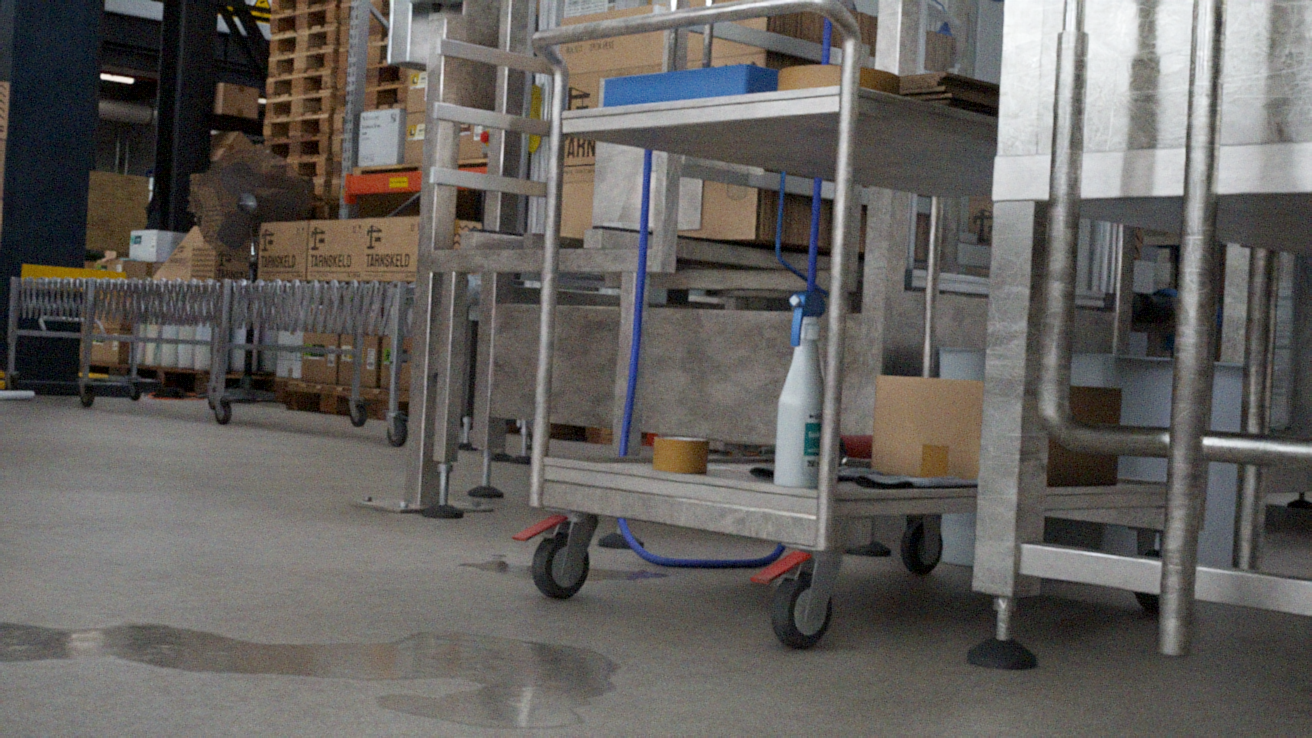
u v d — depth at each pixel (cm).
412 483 407.8
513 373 443.0
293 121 1216.7
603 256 354.6
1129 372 329.3
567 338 428.8
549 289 272.8
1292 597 202.1
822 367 370.7
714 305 502.4
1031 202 228.1
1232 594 207.5
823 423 231.8
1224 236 262.8
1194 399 200.6
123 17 1885.1
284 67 1241.7
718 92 253.8
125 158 2270.3
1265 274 290.9
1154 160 215.2
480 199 1022.3
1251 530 291.3
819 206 345.6
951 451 274.2
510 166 449.9
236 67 1969.5
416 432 407.4
